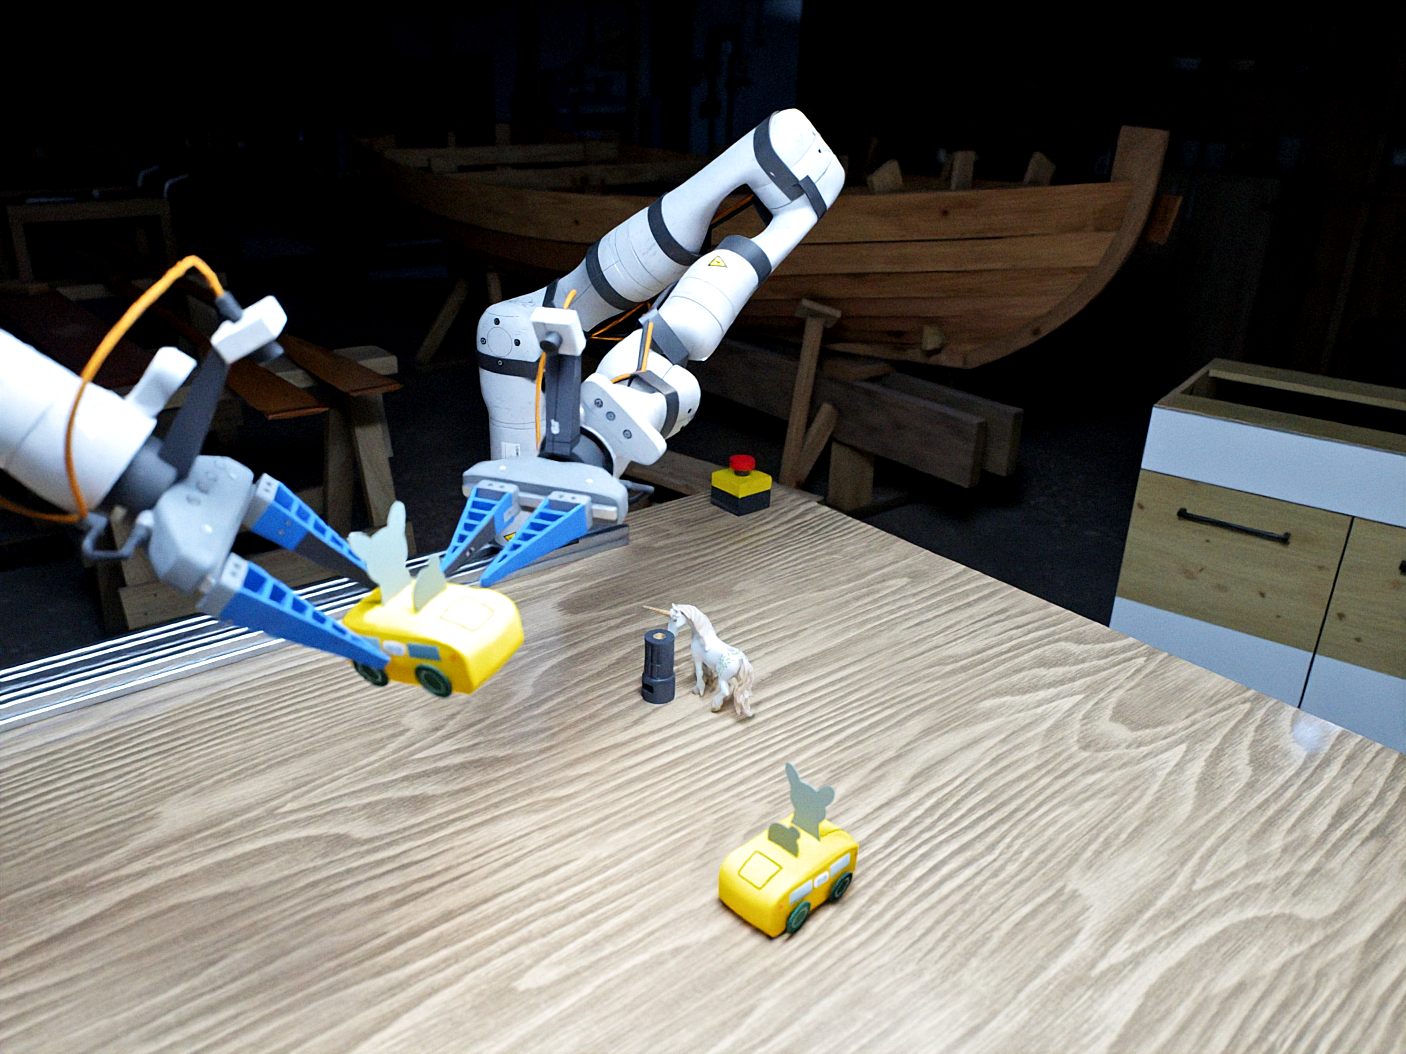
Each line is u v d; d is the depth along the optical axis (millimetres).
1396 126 4798
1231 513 2259
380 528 2855
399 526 769
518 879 977
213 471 749
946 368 3728
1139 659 1368
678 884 977
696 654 1241
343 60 8967
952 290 3038
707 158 4987
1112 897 978
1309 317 5250
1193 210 5090
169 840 1010
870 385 3462
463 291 5247
